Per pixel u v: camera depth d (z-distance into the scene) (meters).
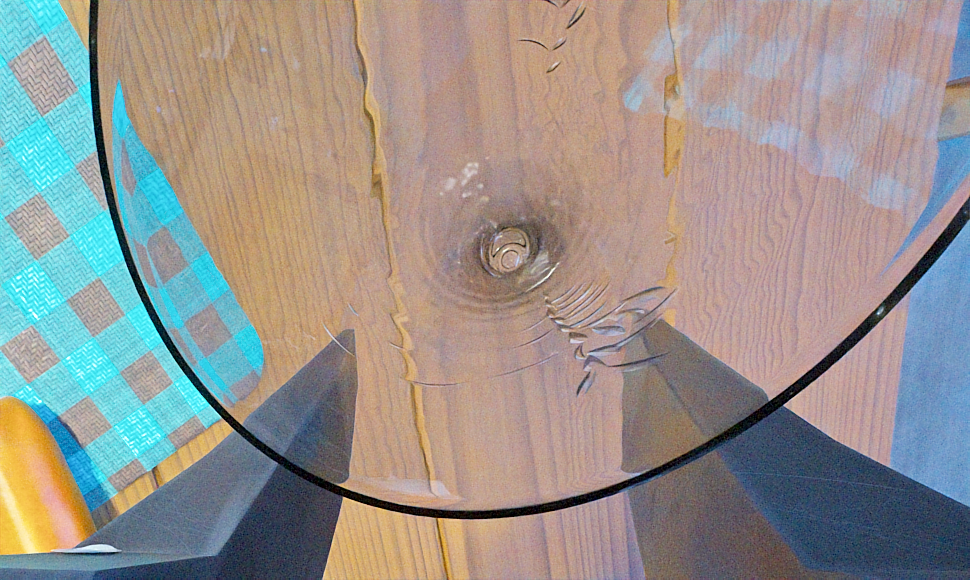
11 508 0.295
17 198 0.288
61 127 0.285
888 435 0.441
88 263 0.301
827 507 0.073
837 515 0.072
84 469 0.327
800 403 0.419
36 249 0.295
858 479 0.076
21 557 0.073
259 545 0.090
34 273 0.297
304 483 0.102
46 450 0.297
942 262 1.332
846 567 0.067
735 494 0.079
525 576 0.412
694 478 0.088
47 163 0.287
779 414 0.086
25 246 0.294
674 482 0.094
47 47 0.277
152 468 0.345
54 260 0.297
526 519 0.399
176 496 0.089
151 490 0.339
